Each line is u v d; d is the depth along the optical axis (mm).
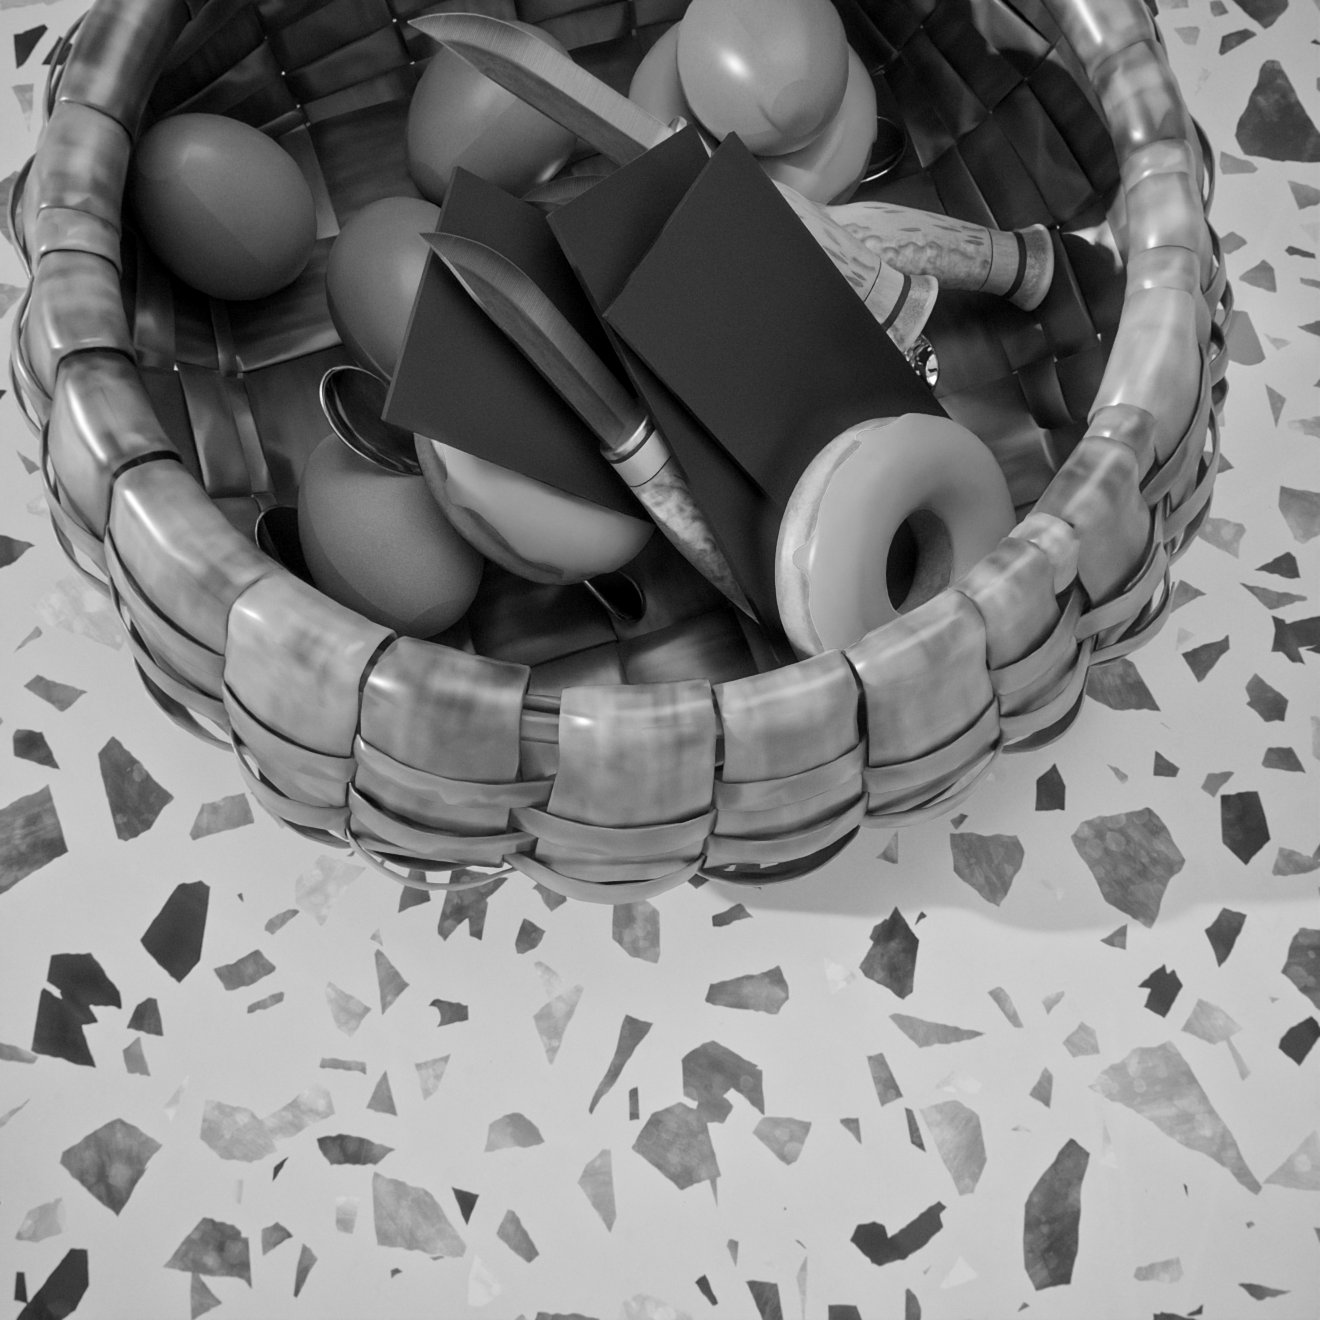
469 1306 425
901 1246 433
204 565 355
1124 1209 438
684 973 453
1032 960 457
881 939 457
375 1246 429
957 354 508
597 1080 443
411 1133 438
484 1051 445
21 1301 422
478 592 480
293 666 353
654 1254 431
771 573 429
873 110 491
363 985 449
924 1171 439
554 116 415
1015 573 360
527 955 453
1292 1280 434
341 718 363
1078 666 400
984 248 477
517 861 397
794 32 433
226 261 457
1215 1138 444
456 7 524
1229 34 552
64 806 461
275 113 520
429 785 365
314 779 386
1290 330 519
